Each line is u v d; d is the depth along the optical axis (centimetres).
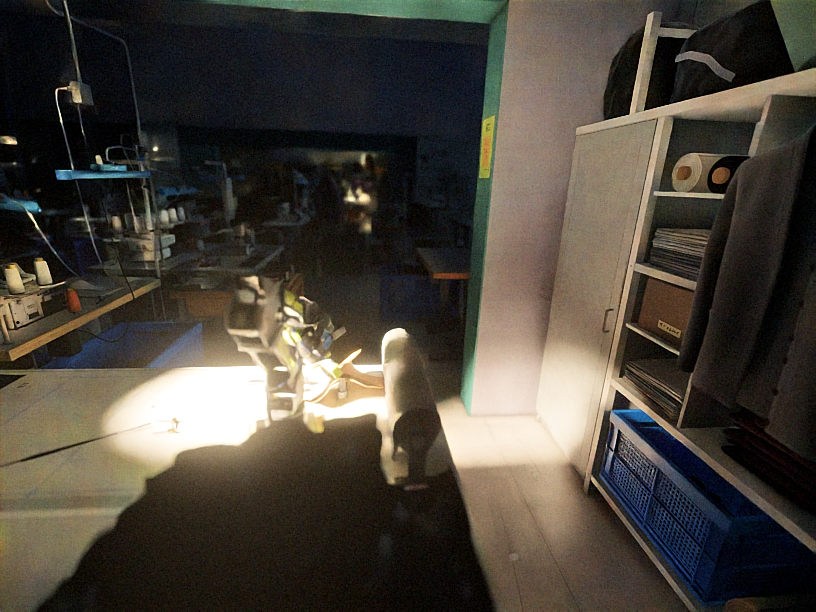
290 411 90.2
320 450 59.9
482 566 65.8
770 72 118.2
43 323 175.3
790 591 131.8
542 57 194.7
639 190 155.3
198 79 648.5
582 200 196.0
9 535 68.6
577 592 145.7
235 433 97.9
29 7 579.1
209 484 50.3
